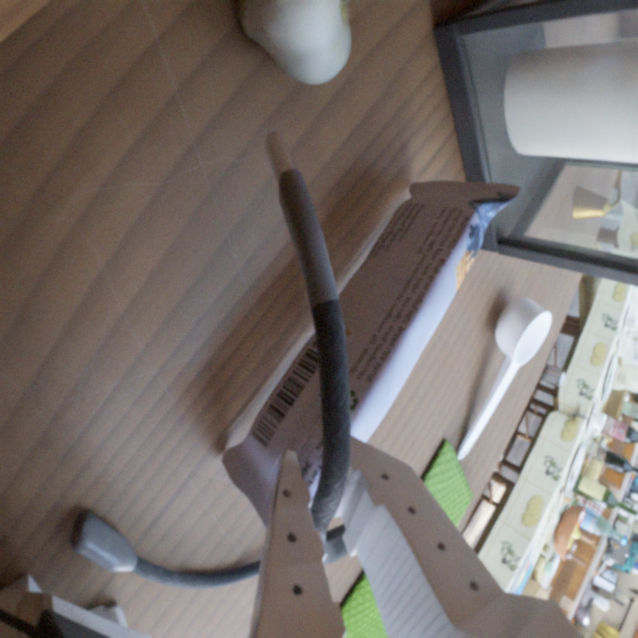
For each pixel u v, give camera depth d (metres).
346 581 0.248
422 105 0.197
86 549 0.121
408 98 0.190
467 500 0.330
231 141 0.139
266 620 0.059
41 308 0.111
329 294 0.079
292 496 0.082
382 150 0.186
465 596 0.068
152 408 0.141
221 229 0.144
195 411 0.153
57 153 0.105
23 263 0.105
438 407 0.269
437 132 0.209
